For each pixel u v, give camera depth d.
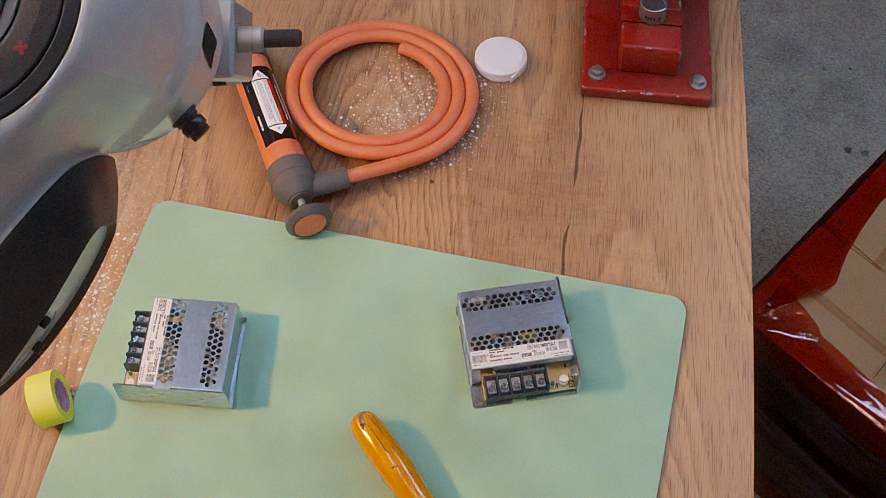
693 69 1.189
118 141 0.399
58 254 0.333
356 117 1.177
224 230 1.103
